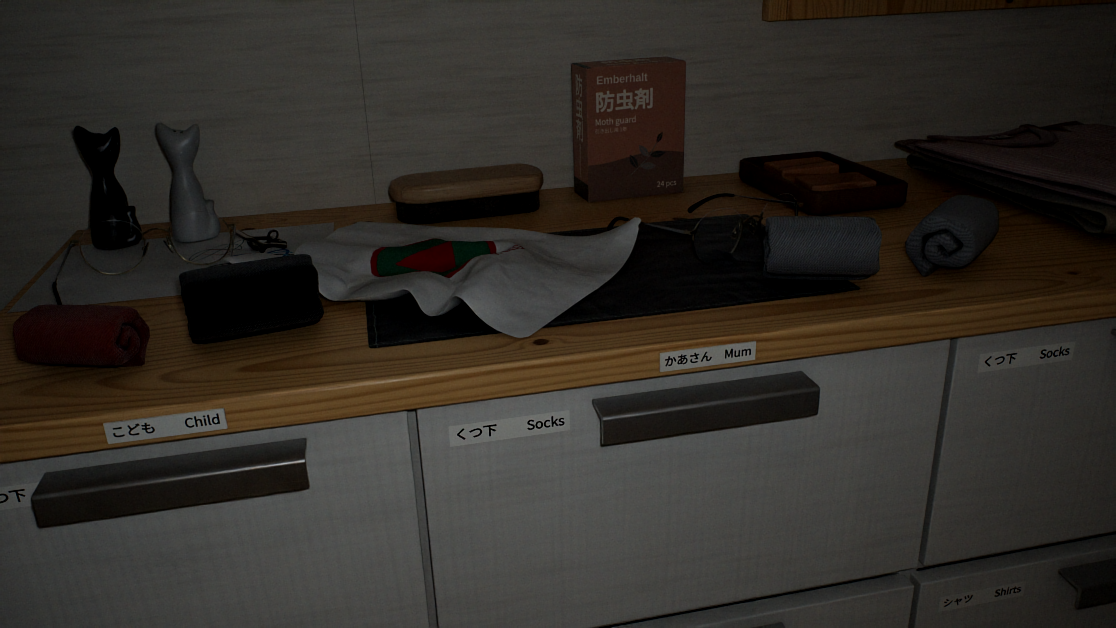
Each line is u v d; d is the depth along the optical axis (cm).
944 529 74.9
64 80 87.5
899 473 71.6
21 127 88.2
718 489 68.2
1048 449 74.2
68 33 86.1
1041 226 82.8
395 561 64.3
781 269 68.2
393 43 92.9
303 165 95.4
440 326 65.2
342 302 70.6
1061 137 99.9
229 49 89.7
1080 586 77.5
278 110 92.8
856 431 69.1
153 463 56.8
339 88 93.3
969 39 106.9
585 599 69.3
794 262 67.6
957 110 110.0
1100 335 71.0
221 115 91.8
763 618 74.1
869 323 64.1
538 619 69.0
